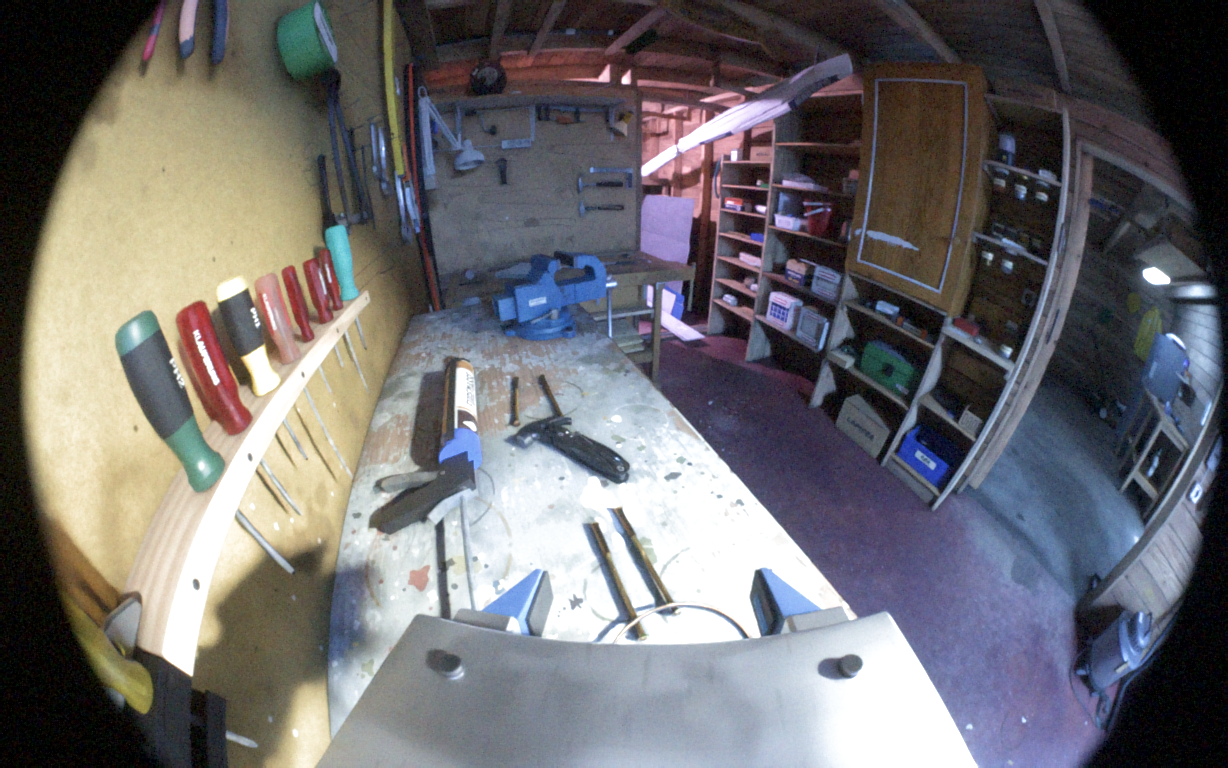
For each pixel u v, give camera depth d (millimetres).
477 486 393
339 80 278
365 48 391
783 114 1720
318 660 171
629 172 2163
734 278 2877
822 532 1339
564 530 346
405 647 57
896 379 1531
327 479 316
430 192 1767
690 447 457
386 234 708
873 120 1137
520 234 2139
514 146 1790
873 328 1853
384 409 522
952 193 935
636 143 2080
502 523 349
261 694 87
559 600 278
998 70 551
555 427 466
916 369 1410
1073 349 2230
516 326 775
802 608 87
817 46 1102
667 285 3522
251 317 153
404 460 423
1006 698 397
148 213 60
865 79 1051
